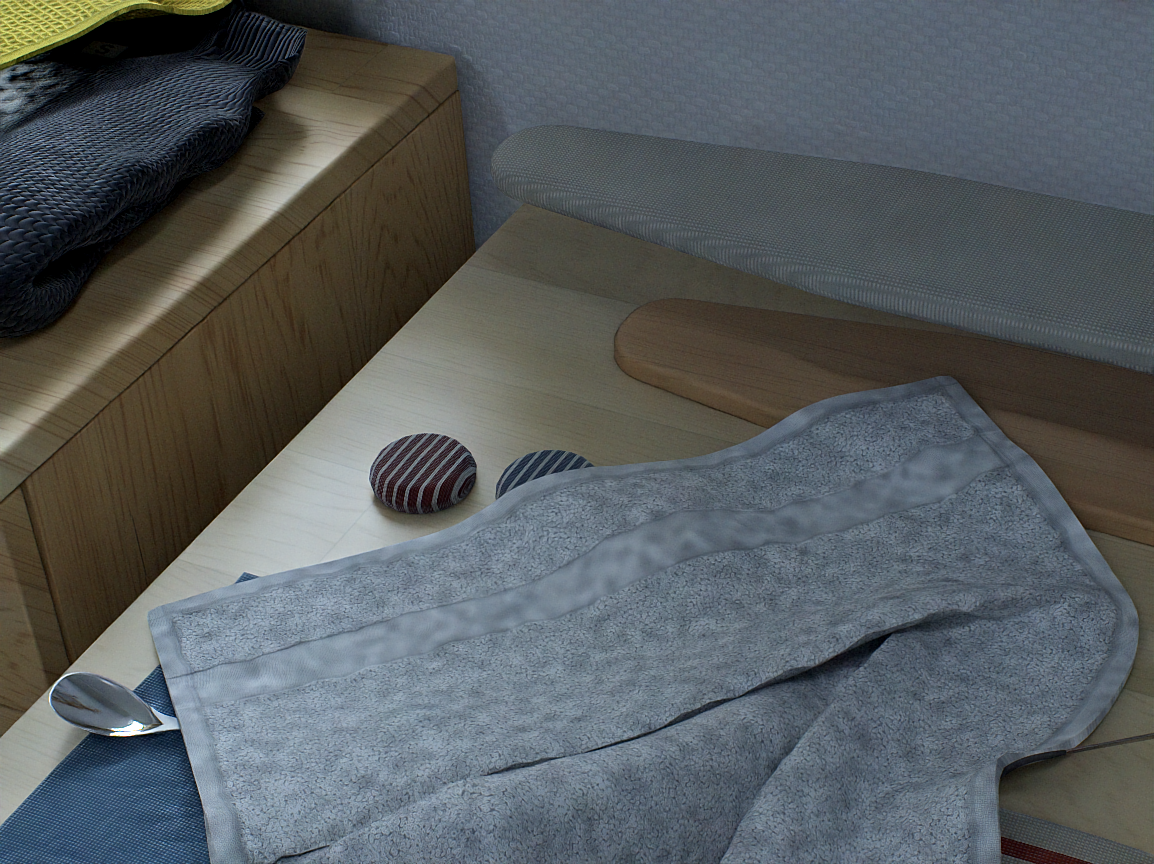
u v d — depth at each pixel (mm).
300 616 946
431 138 1197
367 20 1234
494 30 1196
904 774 850
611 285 1153
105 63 1178
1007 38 1052
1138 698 884
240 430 1092
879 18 1078
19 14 1138
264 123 1148
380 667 918
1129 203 1072
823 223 991
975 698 883
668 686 881
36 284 975
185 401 1041
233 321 1062
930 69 1081
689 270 1160
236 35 1173
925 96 1092
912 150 1113
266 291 1082
